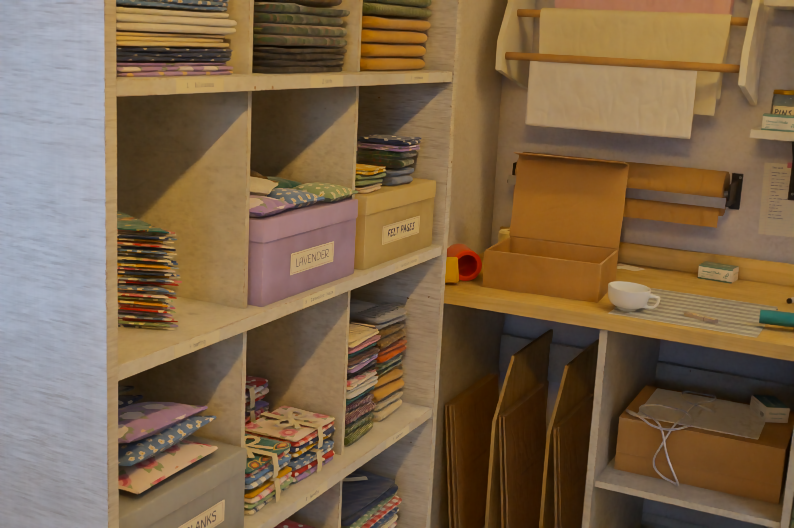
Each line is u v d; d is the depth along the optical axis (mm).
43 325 1306
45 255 1285
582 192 2870
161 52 1339
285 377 1960
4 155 1287
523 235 2930
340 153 1831
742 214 3020
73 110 1228
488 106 3199
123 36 1275
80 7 1198
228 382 1617
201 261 1601
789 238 2975
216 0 1422
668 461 2612
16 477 1372
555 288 2694
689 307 2654
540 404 3209
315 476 1839
